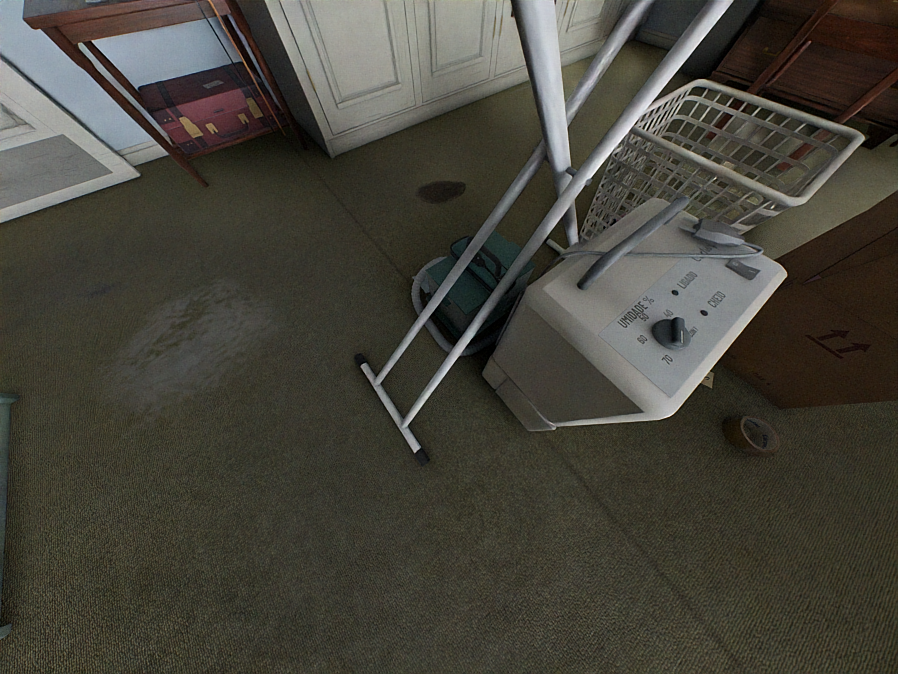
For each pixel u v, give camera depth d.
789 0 1.197
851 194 1.088
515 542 0.550
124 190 1.130
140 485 0.604
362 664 0.469
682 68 1.665
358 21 0.932
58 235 0.999
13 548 0.551
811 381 0.591
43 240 0.987
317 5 0.845
